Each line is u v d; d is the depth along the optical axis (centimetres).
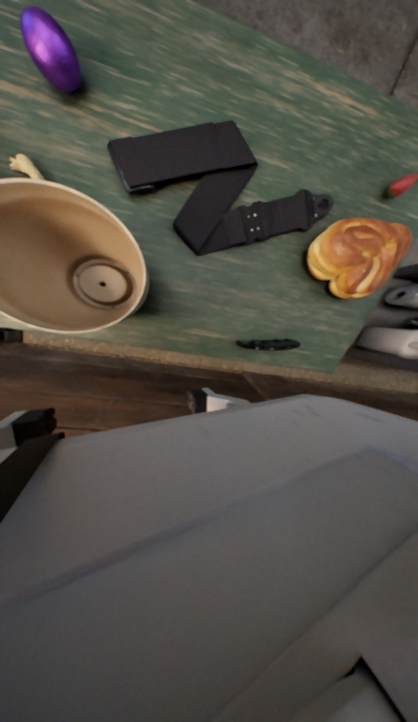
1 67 17.1
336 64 56.2
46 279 21.4
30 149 19.4
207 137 19.4
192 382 70.7
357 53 55.8
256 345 26.1
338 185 23.8
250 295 28.0
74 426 36.1
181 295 26.9
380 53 56.4
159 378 68.7
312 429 5.7
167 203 22.5
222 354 31.4
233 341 30.7
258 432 5.5
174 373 77.3
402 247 23.7
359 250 22.6
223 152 20.2
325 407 7.4
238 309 28.6
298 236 25.6
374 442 5.1
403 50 56.7
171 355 87.6
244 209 22.5
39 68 16.0
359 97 20.7
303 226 24.2
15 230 16.7
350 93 20.5
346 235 22.1
